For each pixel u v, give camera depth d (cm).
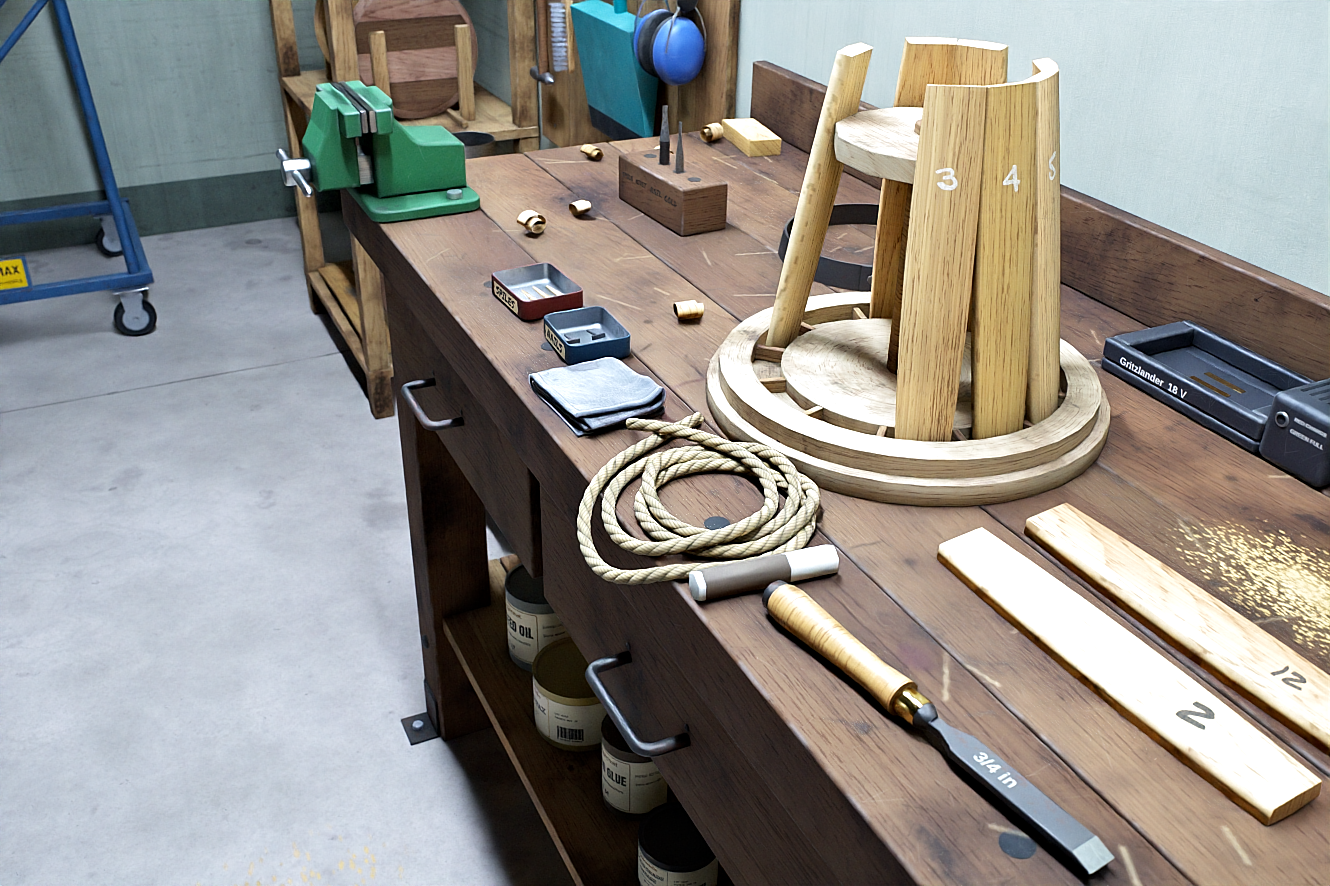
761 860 80.6
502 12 269.9
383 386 273.7
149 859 168.1
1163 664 72.0
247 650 206.7
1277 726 69.8
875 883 63.9
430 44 260.3
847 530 86.5
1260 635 74.5
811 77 165.5
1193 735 67.2
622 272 127.8
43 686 198.1
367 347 267.9
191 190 375.0
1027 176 86.6
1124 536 86.4
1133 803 64.6
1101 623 75.3
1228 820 63.6
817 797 68.0
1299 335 102.7
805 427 92.4
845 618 77.8
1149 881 60.1
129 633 210.1
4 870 166.1
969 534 83.7
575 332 114.2
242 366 299.3
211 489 250.4
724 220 138.8
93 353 304.2
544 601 162.0
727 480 92.1
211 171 375.0
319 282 314.4
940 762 66.9
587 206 141.8
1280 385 103.6
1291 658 72.7
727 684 76.1
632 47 193.4
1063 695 71.8
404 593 221.0
